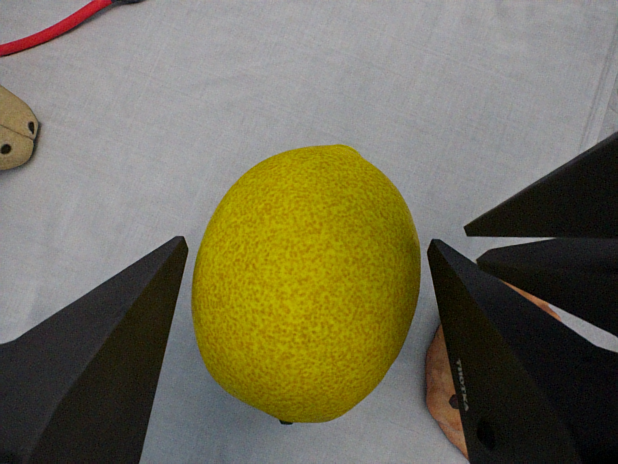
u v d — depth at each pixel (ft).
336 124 0.628
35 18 0.643
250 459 0.573
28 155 0.591
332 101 0.632
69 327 0.200
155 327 0.255
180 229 0.608
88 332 0.197
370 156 0.622
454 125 0.629
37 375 0.169
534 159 0.624
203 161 0.620
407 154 0.623
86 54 0.637
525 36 0.646
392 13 0.648
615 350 0.596
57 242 0.605
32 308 0.594
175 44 0.640
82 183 0.615
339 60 0.639
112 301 0.223
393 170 0.620
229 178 0.617
